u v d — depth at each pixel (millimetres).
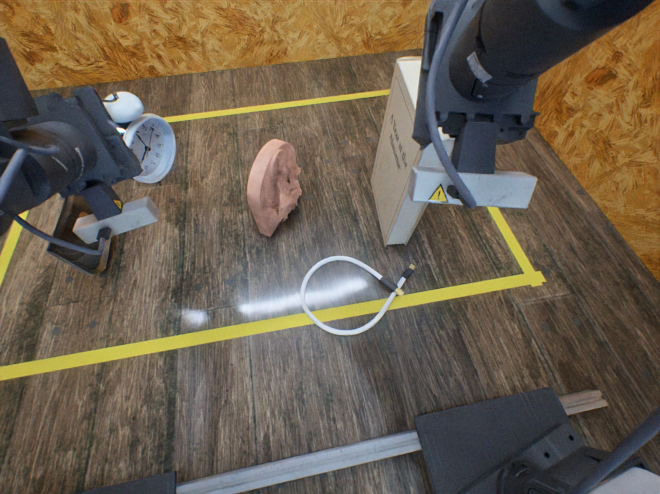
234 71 779
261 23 707
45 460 371
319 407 399
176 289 482
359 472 364
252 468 352
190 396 406
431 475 342
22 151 200
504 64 162
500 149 637
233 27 704
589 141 559
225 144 646
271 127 672
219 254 513
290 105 710
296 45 765
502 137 239
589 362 426
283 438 382
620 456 153
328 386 411
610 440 380
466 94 215
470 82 199
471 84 200
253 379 416
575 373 419
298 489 356
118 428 387
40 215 554
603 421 391
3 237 531
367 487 357
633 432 143
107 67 728
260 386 412
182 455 373
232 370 422
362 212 556
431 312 462
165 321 456
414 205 418
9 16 612
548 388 386
